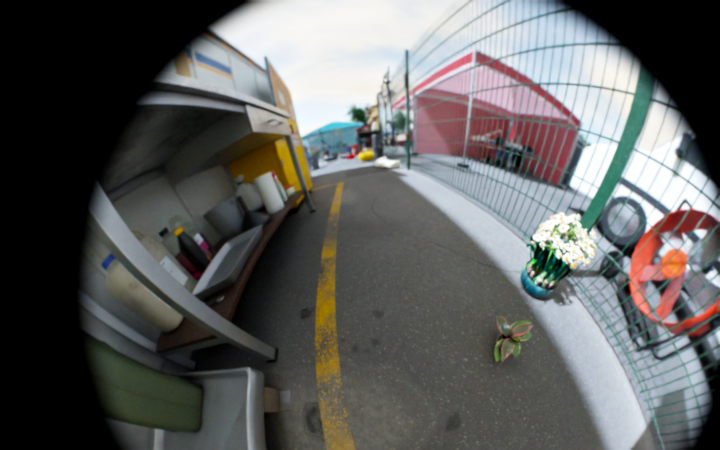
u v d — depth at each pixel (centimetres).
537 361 37.4
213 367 33.1
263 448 16.7
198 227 45.1
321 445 25.8
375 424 30.5
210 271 34.4
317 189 167.4
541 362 36.9
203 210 47.1
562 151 252.2
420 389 36.1
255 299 55.2
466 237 78.4
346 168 275.2
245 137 29.5
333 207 113.0
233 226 54.5
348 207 109.9
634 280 38.4
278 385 34.5
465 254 69.2
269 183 55.4
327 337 45.3
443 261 66.1
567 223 31.3
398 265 64.9
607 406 20.8
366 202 114.2
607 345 34.5
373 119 286.9
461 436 27.8
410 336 45.7
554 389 30.8
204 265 33.0
